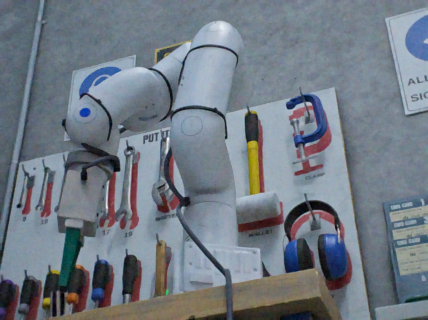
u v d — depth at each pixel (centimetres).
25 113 228.1
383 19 204.8
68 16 251.3
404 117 184.2
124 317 102.1
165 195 184.4
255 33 218.0
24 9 261.3
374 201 173.4
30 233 196.9
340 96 194.4
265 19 219.9
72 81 231.6
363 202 174.2
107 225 190.1
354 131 186.6
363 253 166.8
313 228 170.0
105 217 187.0
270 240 172.0
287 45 211.0
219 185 118.7
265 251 170.8
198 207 115.5
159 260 174.2
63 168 206.6
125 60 229.3
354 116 189.3
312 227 170.2
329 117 186.9
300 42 210.1
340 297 158.6
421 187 171.6
